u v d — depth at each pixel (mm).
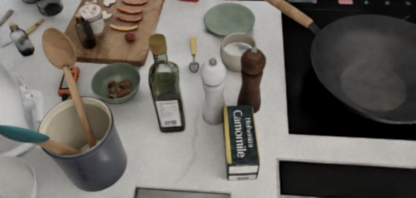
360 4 1071
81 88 909
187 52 976
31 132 494
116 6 1074
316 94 868
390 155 765
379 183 727
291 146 786
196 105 864
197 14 1073
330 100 855
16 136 492
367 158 763
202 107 860
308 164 758
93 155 632
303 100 858
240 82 904
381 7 1060
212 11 1057
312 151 777
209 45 990
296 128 810
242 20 1040
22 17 1092
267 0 927
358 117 823
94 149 619
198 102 869
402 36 901
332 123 815
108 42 978
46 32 603
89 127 715
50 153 615
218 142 799
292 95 868
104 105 676
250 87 770
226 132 723
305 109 841
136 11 1044
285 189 725
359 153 770
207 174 752
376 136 790
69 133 737
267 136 804
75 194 734
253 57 709
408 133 792
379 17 906
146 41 976
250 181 739
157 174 756
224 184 737
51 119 675
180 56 967
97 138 794
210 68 695
